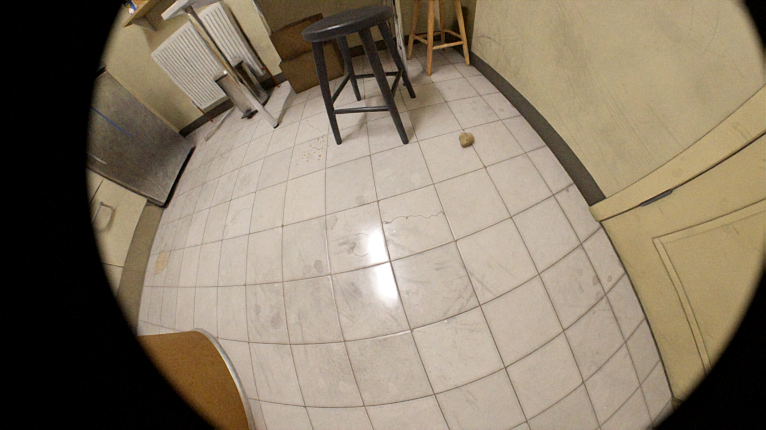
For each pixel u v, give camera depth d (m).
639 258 0.300
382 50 1.247
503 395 0.211
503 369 0.255
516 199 0.532
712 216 0.119
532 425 0.141
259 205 0.514
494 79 0.876
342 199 0.542
